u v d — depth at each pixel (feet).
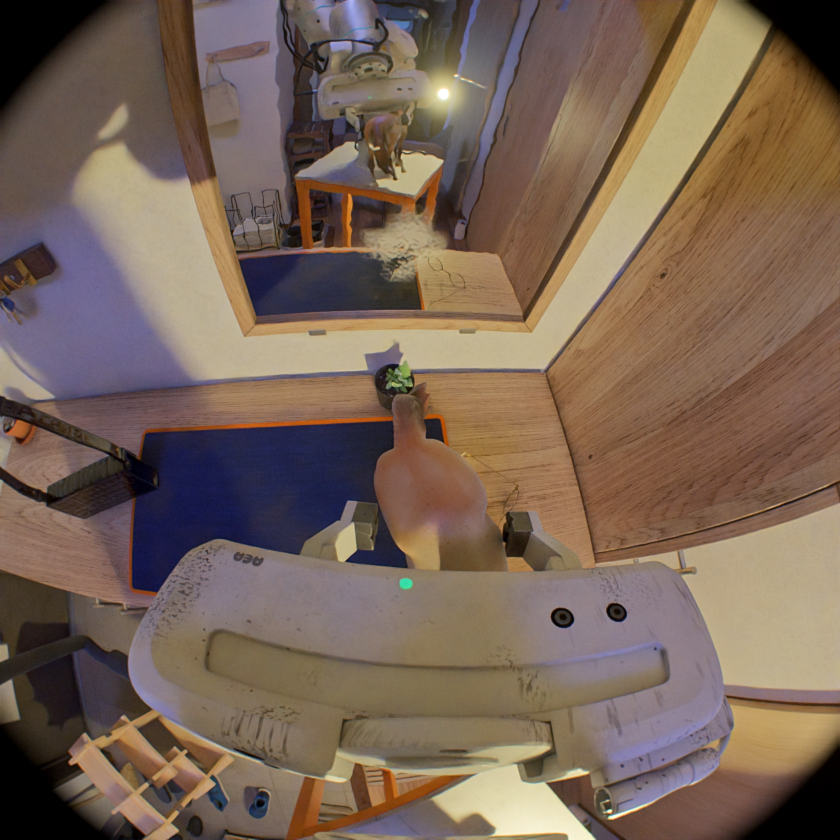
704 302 0.905
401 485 0.483
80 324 1.028
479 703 0.217
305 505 1.499
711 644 0.223
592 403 1.668
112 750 1.761
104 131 0.414
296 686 0.217
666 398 1.158
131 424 1.486
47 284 0.751
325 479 1.572
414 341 1.725
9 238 0.465
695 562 2.248
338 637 0.266
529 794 0.894
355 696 0.218
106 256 0.807
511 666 0.248
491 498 1.683
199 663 0.205
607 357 1.517
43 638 1.887
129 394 1.557
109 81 0.289
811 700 0.643
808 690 0.715
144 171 0.606
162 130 0.517
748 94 0.375
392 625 0.285
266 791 2.245
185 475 1.433
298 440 1.633
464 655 0.257
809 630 0.943
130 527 1.240
